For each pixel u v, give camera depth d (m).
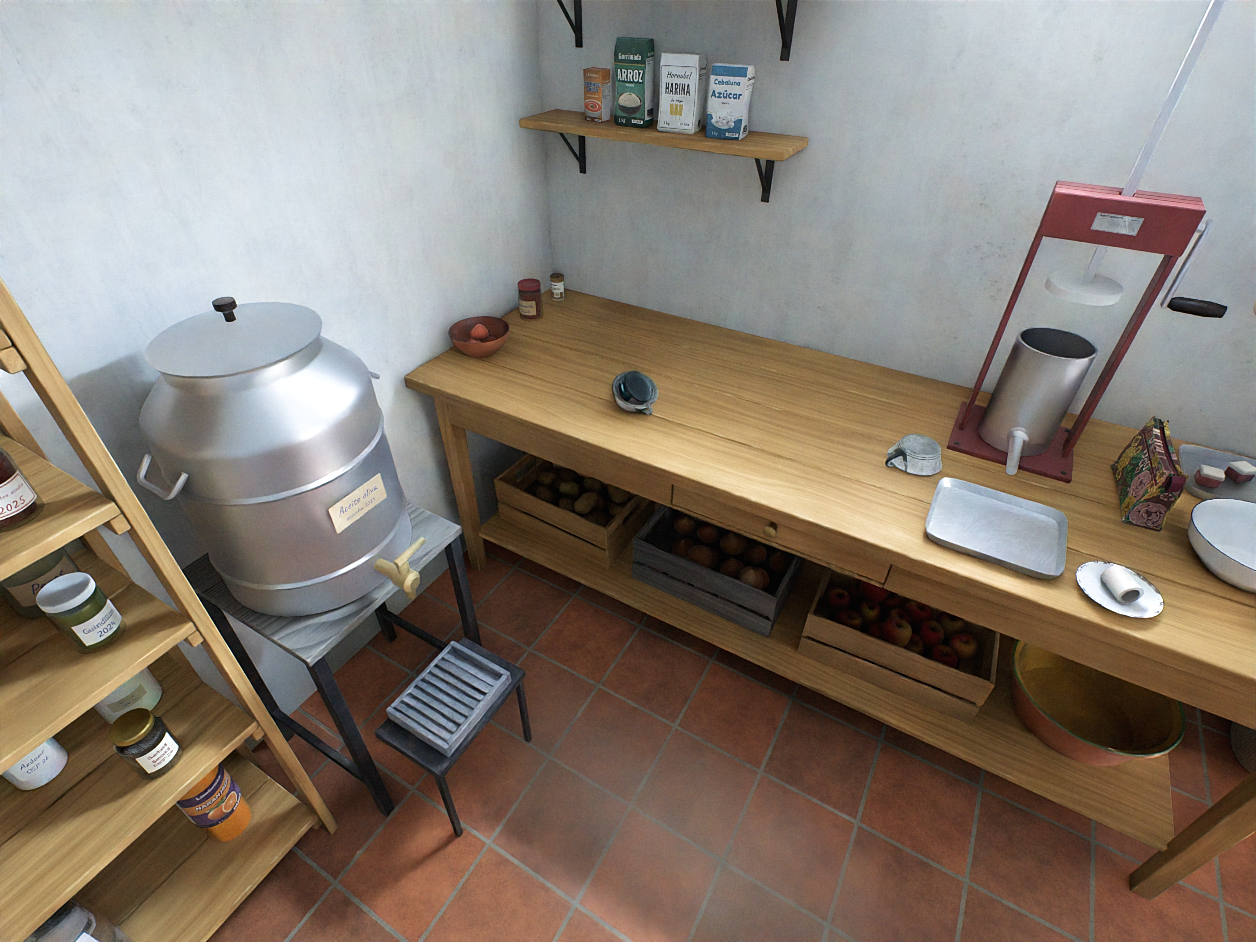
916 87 1.425
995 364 1.650
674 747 1.741
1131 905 1.449
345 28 1.324
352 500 1.174
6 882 1.025
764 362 1.804
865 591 1.783
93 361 1.127
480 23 1.617
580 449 1.539
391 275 1.630
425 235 1.684
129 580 1.123
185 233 1.188
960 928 1.415
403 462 1.888
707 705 1.838
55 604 0.939
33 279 1.020
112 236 1.092
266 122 1.249
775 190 1.698
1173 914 1.435
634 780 1.671
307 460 1.073
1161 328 1.432
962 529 1.271
